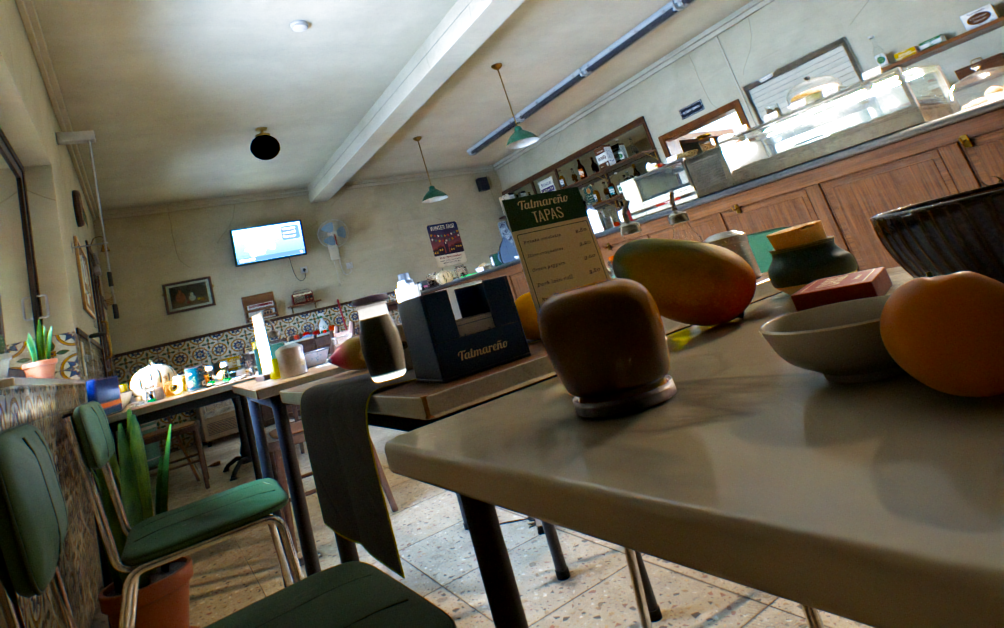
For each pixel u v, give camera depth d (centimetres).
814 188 280.2
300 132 572.6
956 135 230.0
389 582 83.8
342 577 88.2
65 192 379.1
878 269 54.8
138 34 345.2
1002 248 28.7
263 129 536.5
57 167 353.4
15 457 56.3
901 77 246.0
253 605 87.3
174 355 650.0
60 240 312.3
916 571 13.8
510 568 59.1
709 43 580.7
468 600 157.2
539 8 441.2
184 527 139.3
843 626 111.7
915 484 17.2
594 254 81.0
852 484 18.2
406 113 527.9
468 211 887.7
